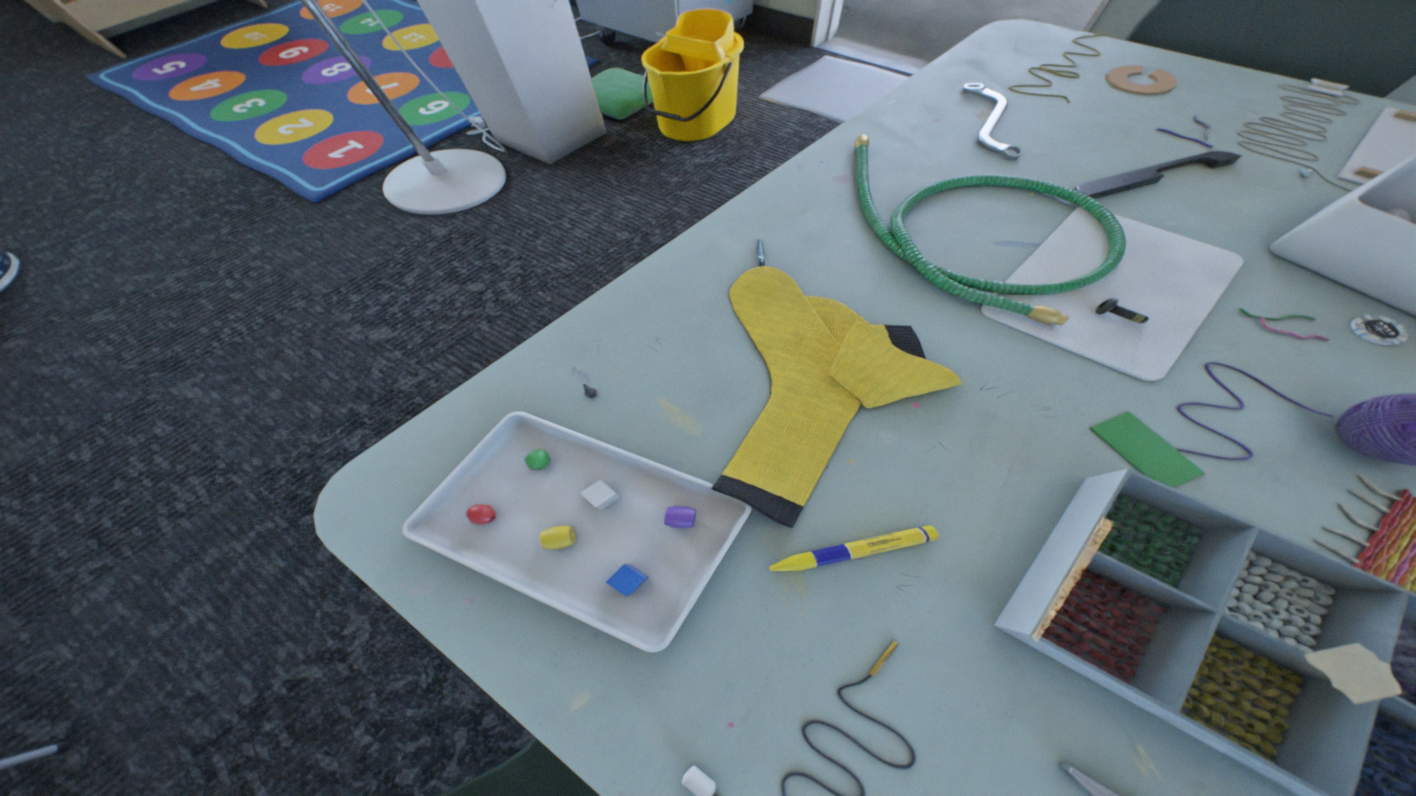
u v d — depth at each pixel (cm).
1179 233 46.7
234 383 120.7
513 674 30.2
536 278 134.7
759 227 49.0
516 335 125.1
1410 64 57.9
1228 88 58.0
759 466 35.9
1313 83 57.9
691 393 39.7
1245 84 58.3
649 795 27.0
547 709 29.2
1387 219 38.0
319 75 191.7
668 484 35.5
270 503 104.8
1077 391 38.6
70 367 124.9
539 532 34.1
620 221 145.0
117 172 165.5
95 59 205.4
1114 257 43.5
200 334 128.9
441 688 86.5
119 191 160.3
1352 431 33.6
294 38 207.6
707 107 149.4
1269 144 52.7
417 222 147.8
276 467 109.0
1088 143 53.8
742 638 30.7
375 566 33.7
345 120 175.5
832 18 184.5
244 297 134.9
